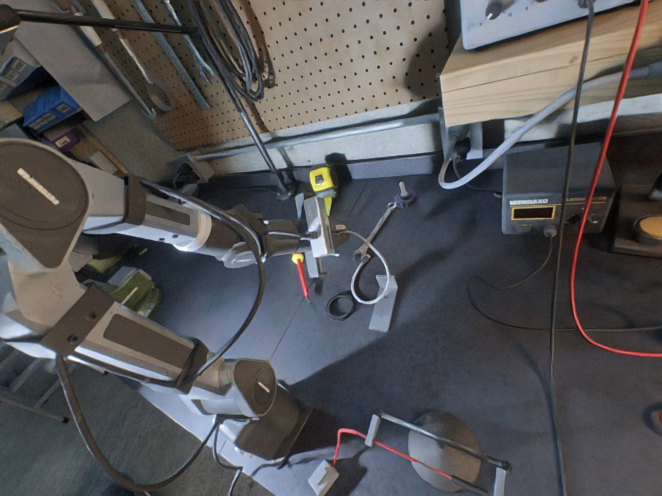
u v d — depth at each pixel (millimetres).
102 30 789
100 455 197
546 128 546
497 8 273
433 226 586
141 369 246
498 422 340
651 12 238
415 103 612
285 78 668
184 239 330
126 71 870
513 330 400
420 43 508
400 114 644
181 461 1429
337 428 402
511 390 356
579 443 304
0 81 877
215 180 1129
